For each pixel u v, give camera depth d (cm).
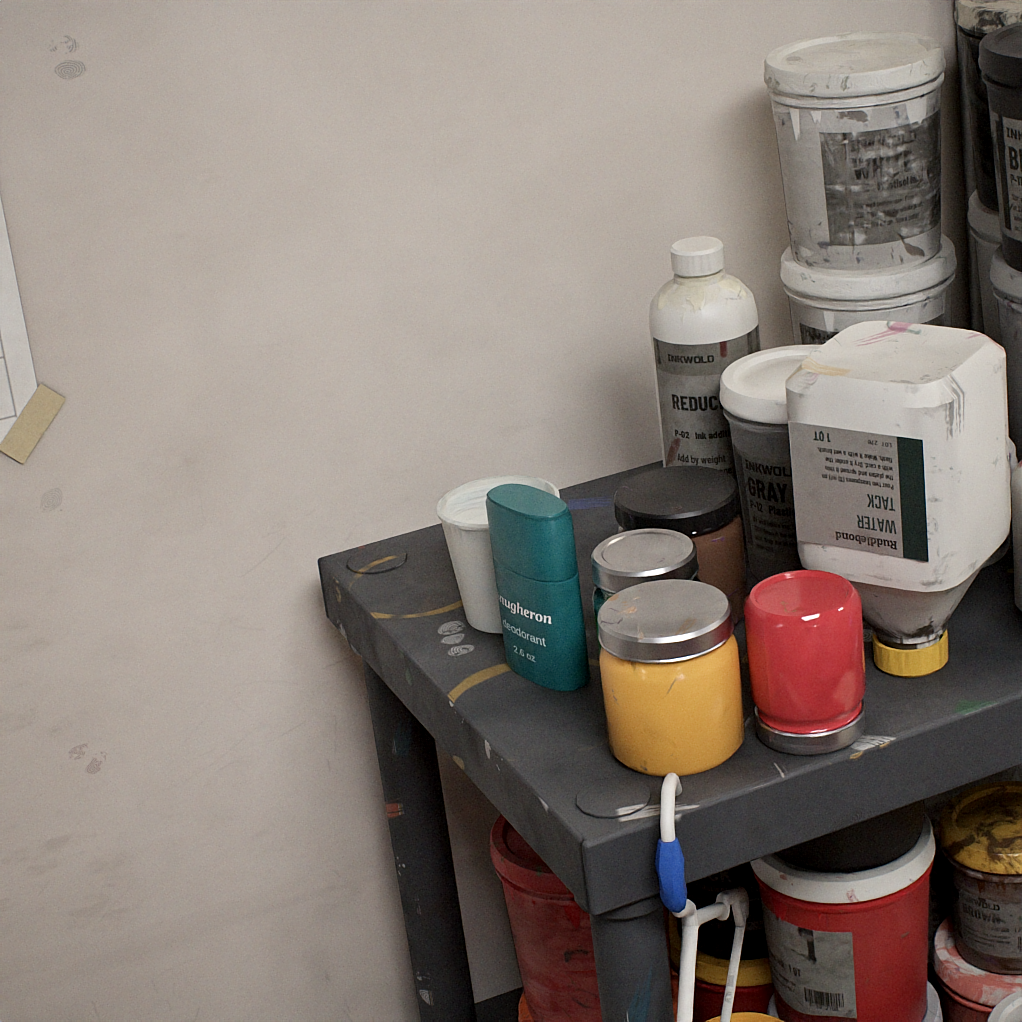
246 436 155.0
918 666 129.5
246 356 153.1
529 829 126.2
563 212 158.8
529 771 125.6
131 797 160.4
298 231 151.7
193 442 153.6
